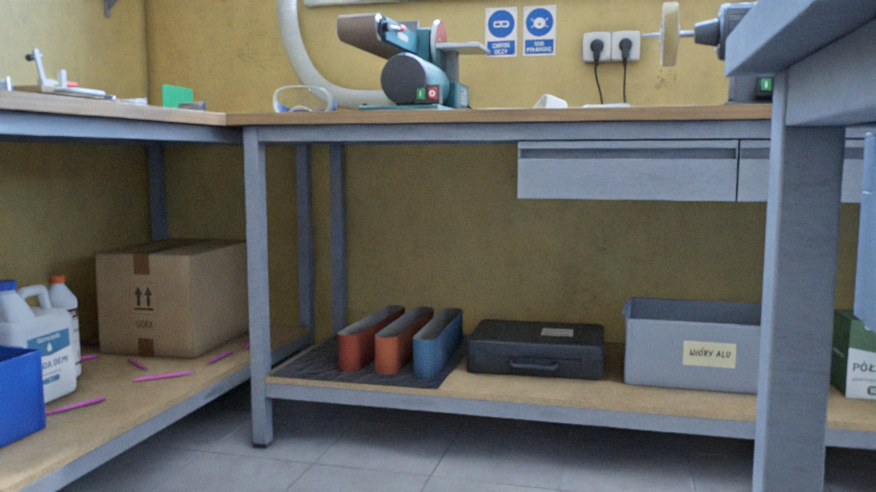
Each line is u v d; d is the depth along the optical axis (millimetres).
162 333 2112
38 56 1585
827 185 497
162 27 2616
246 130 1873
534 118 1664
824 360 510
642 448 1975
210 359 2102
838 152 493
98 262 2127
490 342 1948
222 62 2575
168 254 2086
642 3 2217
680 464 1869
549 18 2286
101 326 2148
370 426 2134
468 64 2366
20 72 2101
